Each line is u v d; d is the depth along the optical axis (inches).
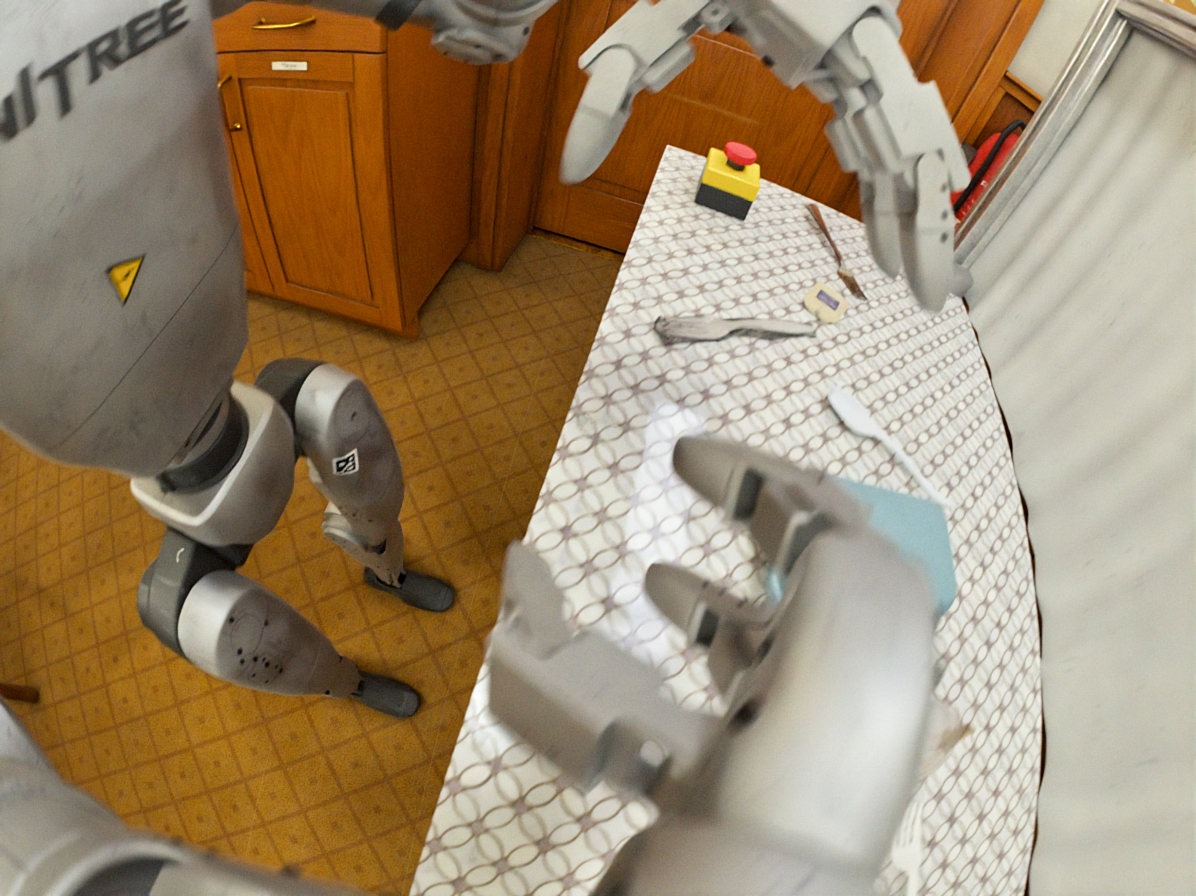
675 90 48.13
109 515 36.37
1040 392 18.07
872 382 18.95
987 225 22.51
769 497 5.85
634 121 52.49
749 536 6.24
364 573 39.25
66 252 4.73
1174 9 5.37
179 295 8.05
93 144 4.31
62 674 27.25
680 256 20.50
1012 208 20.72
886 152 5.07
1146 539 10.51
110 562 34.26
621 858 2.31
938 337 22.16
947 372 20.77
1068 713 11.38
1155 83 9.13
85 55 3.38
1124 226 12.78
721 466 6.75
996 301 22.15
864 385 18.73
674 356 17.31
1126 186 12.39
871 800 2.38
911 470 16.56
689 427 15.84
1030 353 18.81
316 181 35.93
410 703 35.23
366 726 34.12
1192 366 9.42
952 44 30.29
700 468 7.01
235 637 13.23
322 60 26.53
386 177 34.65
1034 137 17.13
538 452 50.10
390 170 34.84
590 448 14.75
